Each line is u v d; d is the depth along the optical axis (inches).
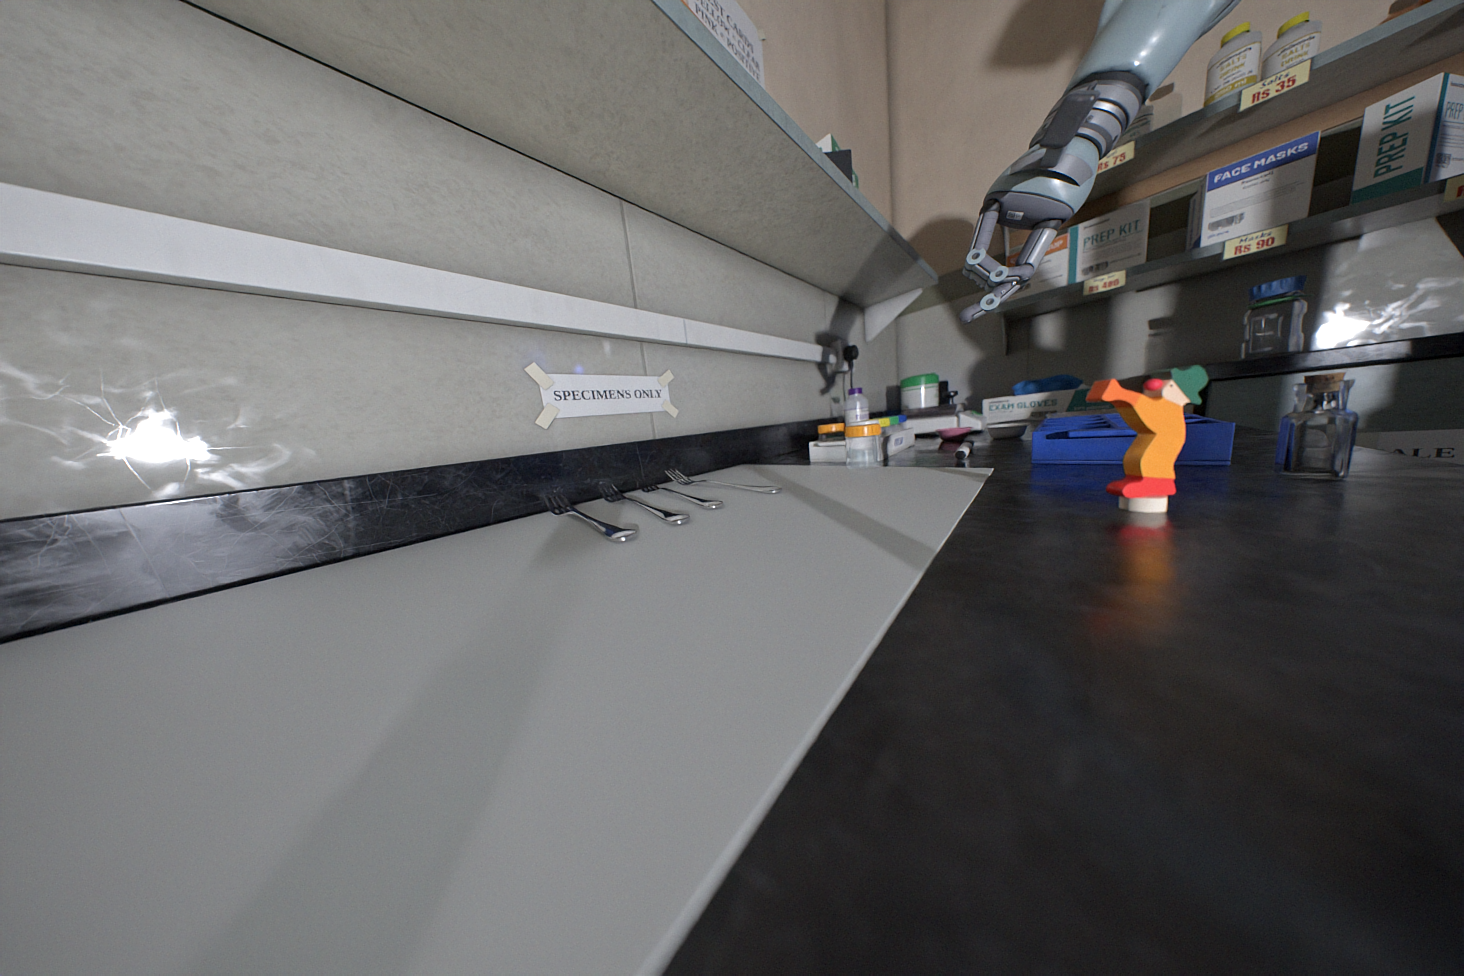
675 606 5.07
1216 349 29.56
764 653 3.81
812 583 5.29
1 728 4.03
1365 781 2.08
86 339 7.69
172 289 8.42
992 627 3.86
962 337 43.10
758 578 5.67
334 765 2.99
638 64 10.98
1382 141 20.78
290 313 9.74
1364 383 18.73
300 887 2.13
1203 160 28.34
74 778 3.18
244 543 8.87
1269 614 3.56
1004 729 2.66
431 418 12.04
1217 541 5.21
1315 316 26.07
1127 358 33.37
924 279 32.69
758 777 2.48
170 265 8.02
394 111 11.16
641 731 2.98
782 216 20.03
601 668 3.87
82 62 7.57
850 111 36.30
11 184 7.09
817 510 9.40
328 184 10.19
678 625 4.56
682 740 2.85
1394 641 3.05
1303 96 23.16
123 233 7.60
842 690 3.19
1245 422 21.70
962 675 3.23
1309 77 21.66
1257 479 7.86
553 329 14.80
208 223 8.76
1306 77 21.26
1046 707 2.81
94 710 4.17
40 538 7.06
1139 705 2.73
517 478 13.44
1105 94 9.21
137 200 8.07
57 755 3.50
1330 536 4.98
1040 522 6.78
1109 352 34.16
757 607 4.78
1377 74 22.04
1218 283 28.91
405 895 2.03
